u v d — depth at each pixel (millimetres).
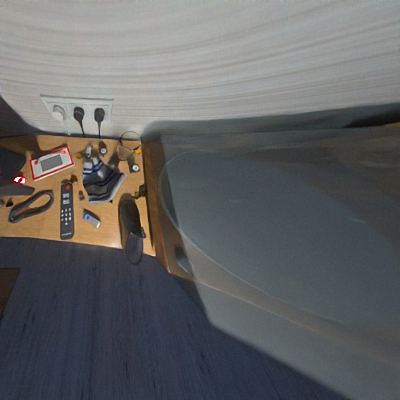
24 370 558
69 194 288
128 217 246
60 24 163
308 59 204
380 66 225
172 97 240
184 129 337
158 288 608
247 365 560
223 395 540
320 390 561
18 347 575
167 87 221
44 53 191
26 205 286
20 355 569
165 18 153
